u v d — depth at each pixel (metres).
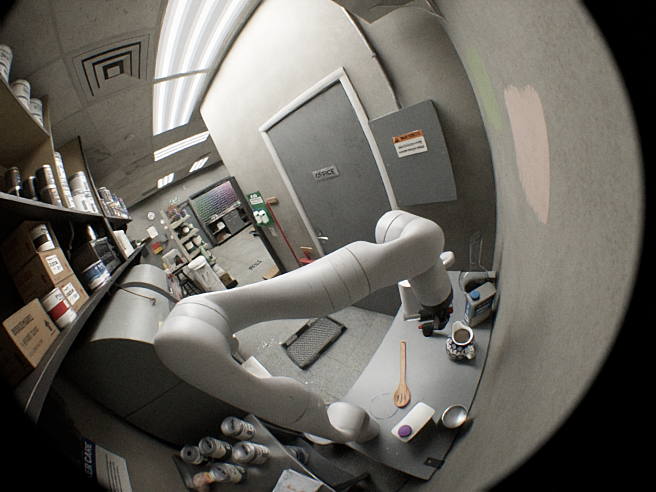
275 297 0.205
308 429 0.169
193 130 2.800
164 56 0.950
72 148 0.886
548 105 0.065
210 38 1.050
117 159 1.891
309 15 0.773
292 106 1.197
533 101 0.094
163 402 0.385
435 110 0.652
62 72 0.365
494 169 0.535
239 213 8.001
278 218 2.049
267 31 0.992
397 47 0.626
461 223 0.799
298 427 0.164
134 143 1.878
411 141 0.747
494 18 0.082
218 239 7.075
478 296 0.424
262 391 0.161
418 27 0.508
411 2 0.448
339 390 1.054
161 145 2.543
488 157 0.579
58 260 0.365
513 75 0.120
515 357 0.108
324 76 0.952
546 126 0.082
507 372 0.109
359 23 0.659
